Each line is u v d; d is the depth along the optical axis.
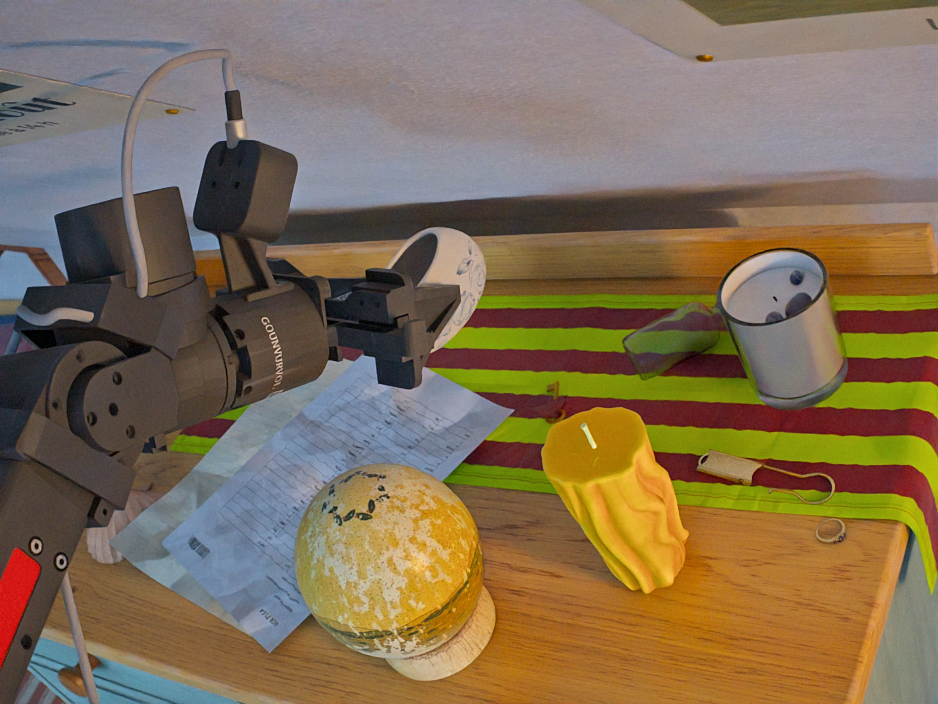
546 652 0.796
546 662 0.790
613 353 0.989
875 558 0.738
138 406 0.497
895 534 0.745
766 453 0.841
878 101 0.670
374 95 0.712
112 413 0.487
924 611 0.889
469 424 0.998
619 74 0.640
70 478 0.467
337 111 0.763
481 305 1.114
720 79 0.640
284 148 0.910
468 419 1.003
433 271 0.668
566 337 1.029
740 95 0.678
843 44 0.546
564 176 1.027
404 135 0.847
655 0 0.495
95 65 0.629
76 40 0.574
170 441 1.168
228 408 0.591
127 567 1.050
